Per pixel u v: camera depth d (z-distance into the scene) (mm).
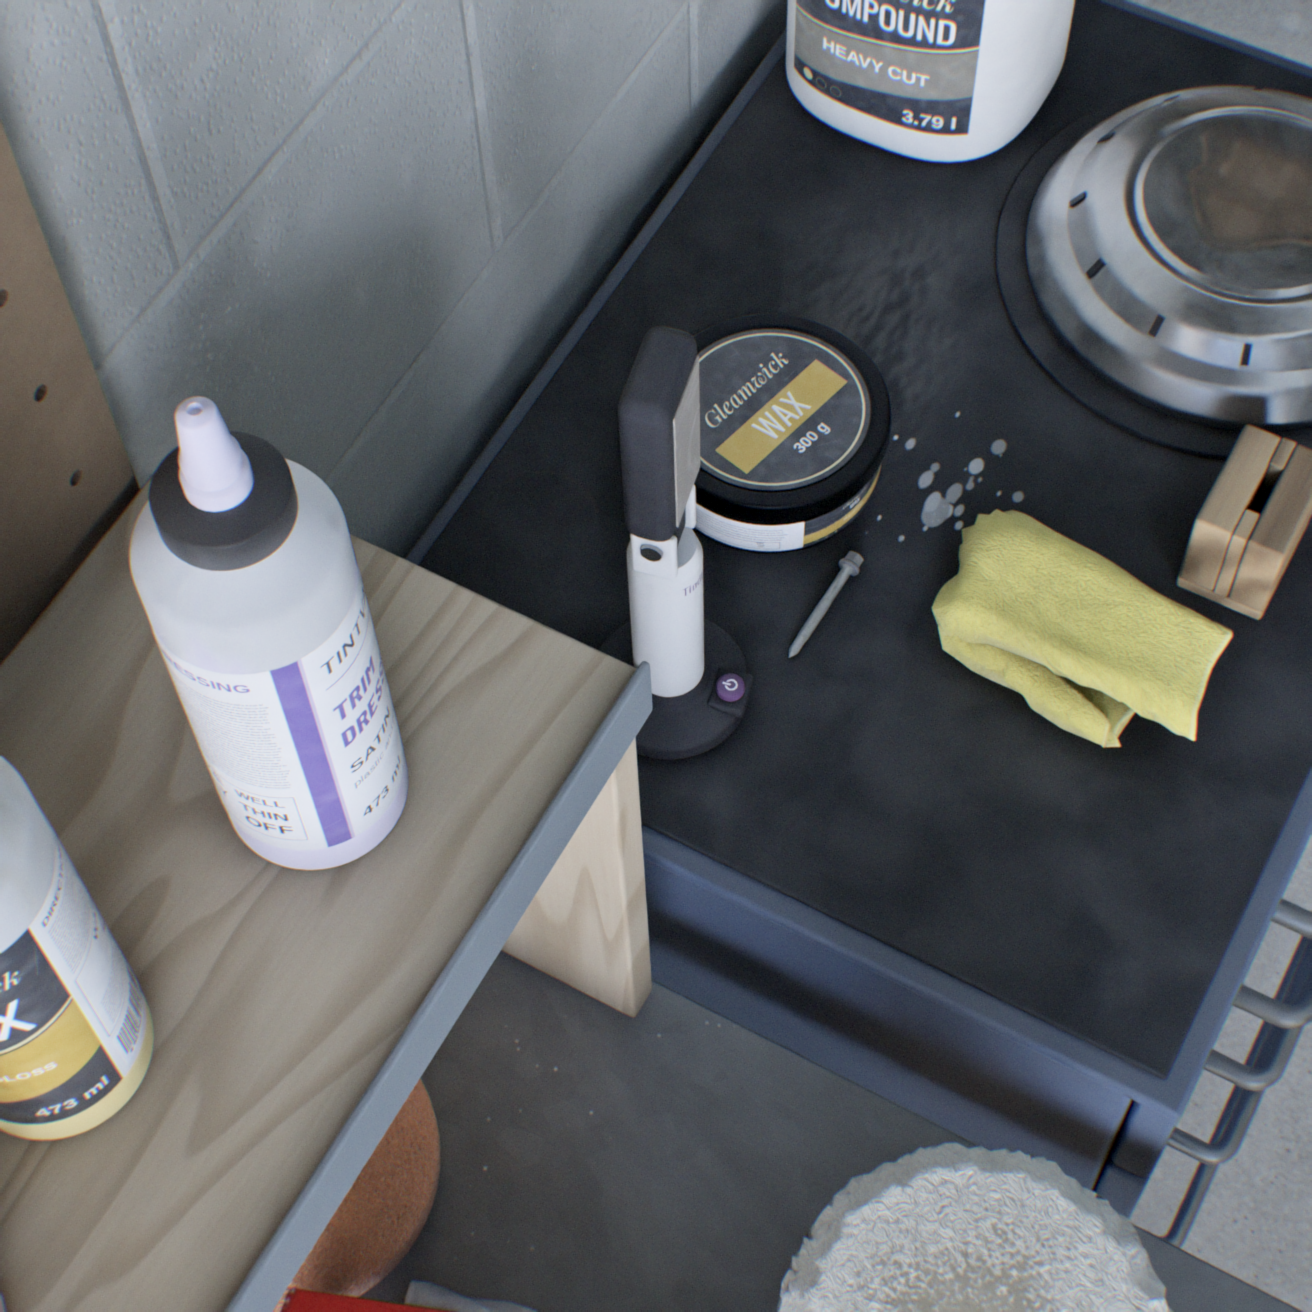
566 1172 1046
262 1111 750
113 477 867
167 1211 734
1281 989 1609
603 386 1206
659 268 1244
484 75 1067
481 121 1087
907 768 1089
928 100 1232
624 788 892
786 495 1112
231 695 686
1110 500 1162
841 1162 1045
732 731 1098
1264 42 2612
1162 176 1202
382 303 1071
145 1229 731
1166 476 1169
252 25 874
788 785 1086
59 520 845
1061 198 1224
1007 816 1075
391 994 769
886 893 1057
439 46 1015
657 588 1003
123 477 873
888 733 1099
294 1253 737
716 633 1113
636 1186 1042
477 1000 1089
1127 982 1032
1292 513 1087
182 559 650
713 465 1122
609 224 1286
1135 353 1175
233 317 953
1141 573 1140
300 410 1042
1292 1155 1965
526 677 829
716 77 1339
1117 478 1169
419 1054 769
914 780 1086
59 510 842
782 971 1114
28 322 775
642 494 932
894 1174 897
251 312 964
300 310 1002
